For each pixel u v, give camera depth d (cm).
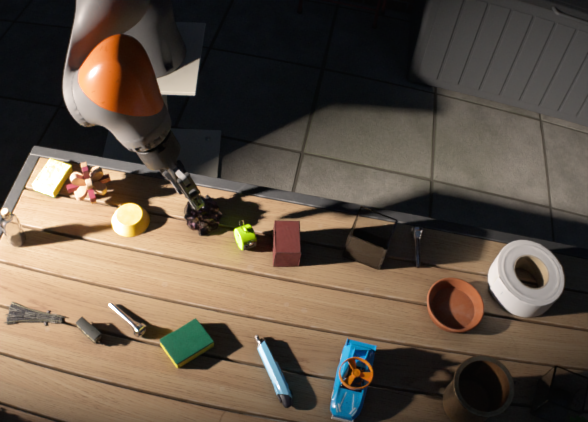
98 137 231.1
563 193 238.4
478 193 233.1
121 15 100.7
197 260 119.8
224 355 108.9
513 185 237.7
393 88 262.8
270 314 114.6
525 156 248.0
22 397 99.4
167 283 116.2
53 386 101.5
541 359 113.8
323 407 104.9
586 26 220.6
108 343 107.7
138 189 128.2
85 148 227.3
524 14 223.7
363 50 276.3
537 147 252.1
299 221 121.2
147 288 115.1
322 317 115.3
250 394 105.1
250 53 267.3
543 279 121.1
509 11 224.4
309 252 123.4
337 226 127.6
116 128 100.3
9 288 111.4
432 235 128.7
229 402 103.8
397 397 107.1
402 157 239.7
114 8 98.8
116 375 104.3
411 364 111.1
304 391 106.4
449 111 258.4
